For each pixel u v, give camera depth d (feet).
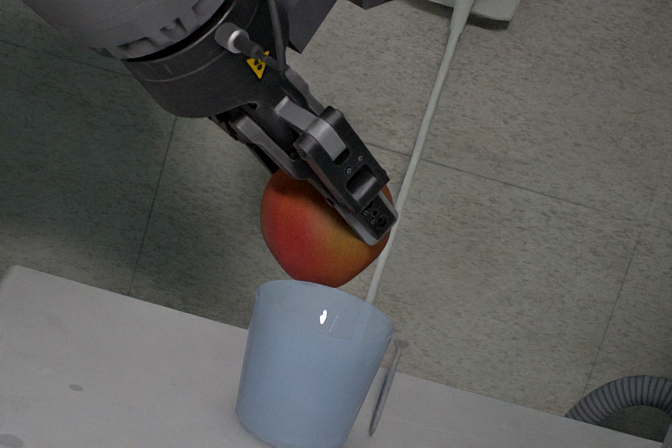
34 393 2.747
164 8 2.576
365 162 2.841
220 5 2.653
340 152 2.801
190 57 2.703
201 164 5.064
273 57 2.782
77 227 5.131
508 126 5.001
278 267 5.143
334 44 4.952
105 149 5.061
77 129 5.048
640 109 4.973
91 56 4.986
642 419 5.239
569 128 4.996
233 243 5.127
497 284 5.135
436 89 4.781
